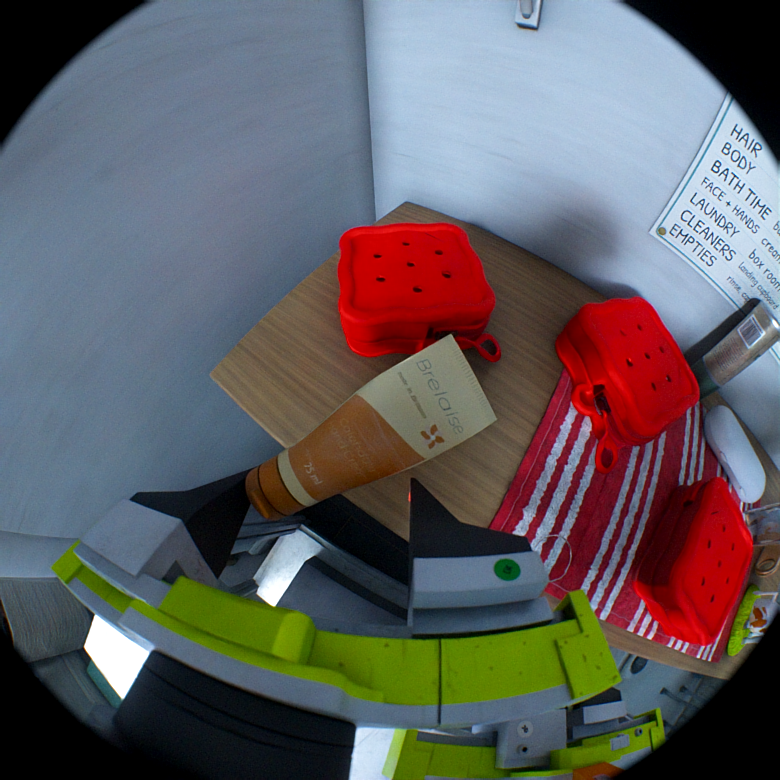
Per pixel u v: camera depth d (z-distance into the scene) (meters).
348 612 0.589
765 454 0.165
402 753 0.052
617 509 0.177
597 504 0.181
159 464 0.305
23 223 0.062
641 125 0.110
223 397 0.370
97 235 0.124
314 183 0.288
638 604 0.135
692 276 0.175
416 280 0.221
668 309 0.226
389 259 0.233
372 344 0.225
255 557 0.858
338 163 0.294
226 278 0.272
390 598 0.683
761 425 0.168
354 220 0.398
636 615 0.130
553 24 0.076
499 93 0.171
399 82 0.208
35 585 0.426
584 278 0.292
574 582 0.156
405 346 0.236
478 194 0.297
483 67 0.152
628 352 0.183
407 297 0.213
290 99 0.180
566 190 0.221
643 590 0.128
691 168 0.101
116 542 0.056
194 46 0.075
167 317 0.230
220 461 0.435
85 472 0.194
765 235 0.072
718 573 0.091
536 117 0.173
